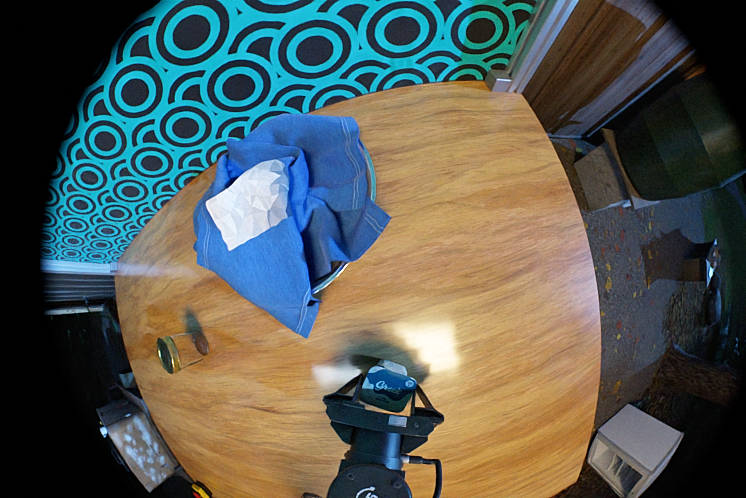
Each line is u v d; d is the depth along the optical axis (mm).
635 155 562
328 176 282
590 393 273
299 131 244
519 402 276
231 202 176
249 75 168
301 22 123
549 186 294
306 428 275
